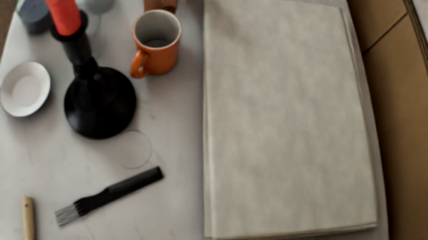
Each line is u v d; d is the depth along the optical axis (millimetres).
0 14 1415
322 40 675
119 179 555
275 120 601
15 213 503
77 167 550
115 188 549
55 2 302
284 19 677
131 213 540
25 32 614
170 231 541
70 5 322
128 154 571
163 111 606
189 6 687
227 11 662
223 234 525
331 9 709
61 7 313
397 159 671
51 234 504
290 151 587
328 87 641
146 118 597
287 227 543
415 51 617
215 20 651
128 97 580
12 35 608
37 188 525
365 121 630
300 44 663
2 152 532
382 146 726
